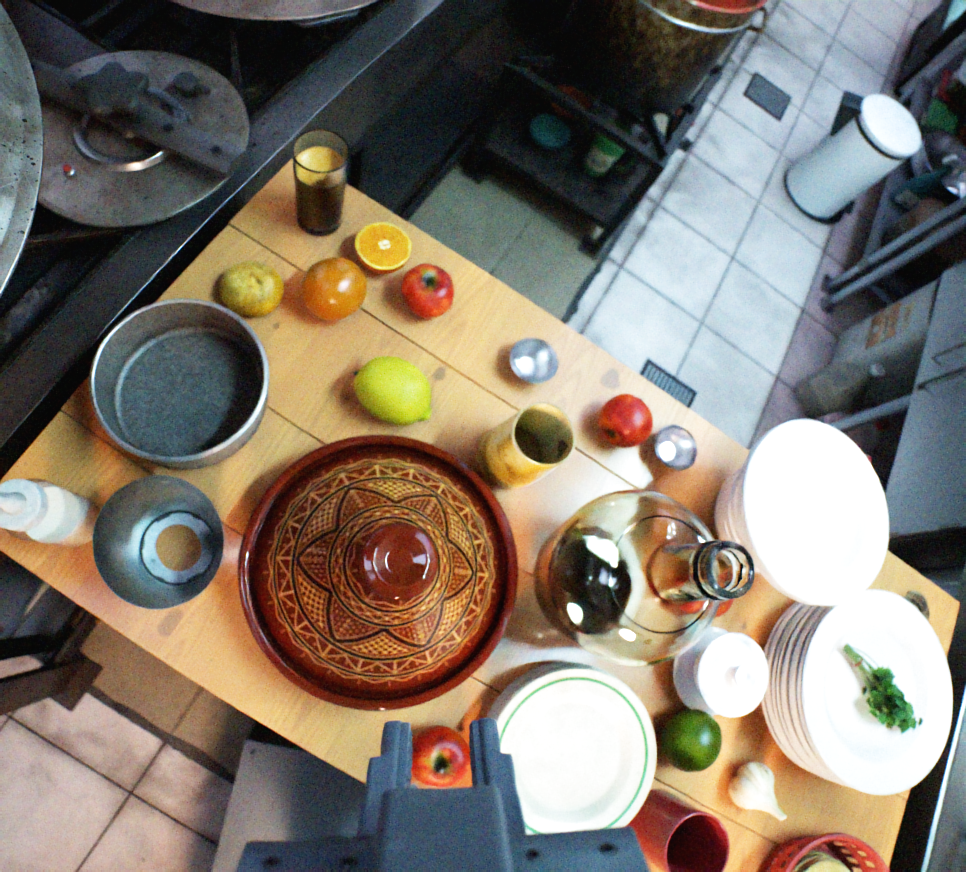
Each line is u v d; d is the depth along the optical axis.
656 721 0.728
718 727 0.685
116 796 1.283
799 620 0.754
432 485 0.654
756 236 2.200
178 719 1.360
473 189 1.950
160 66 0.840
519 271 1.906
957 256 1.921
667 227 2.102
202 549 0.660
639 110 1.527
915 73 2.583
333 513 0.594
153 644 0.622
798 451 0.718
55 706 1.301
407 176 1.765
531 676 0.675
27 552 0.614
